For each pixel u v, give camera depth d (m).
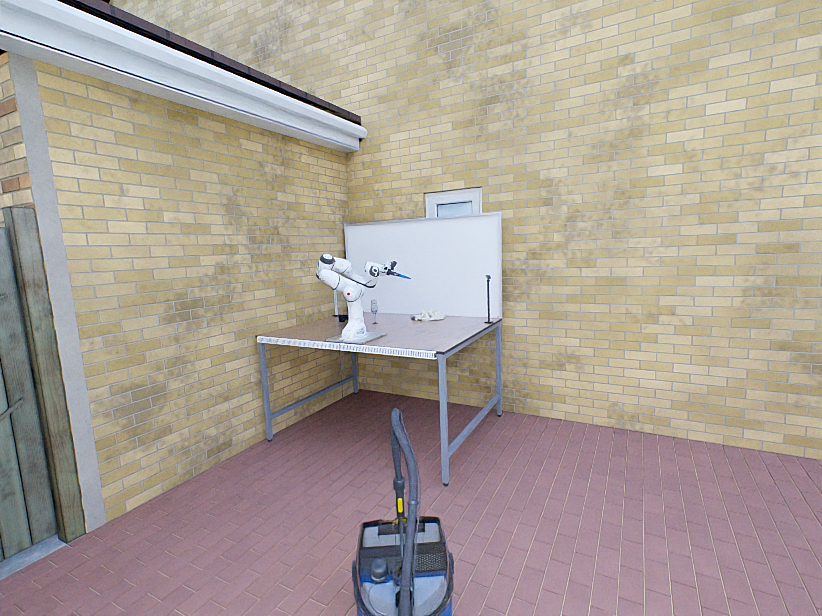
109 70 2.329
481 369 4.039
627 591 1.892
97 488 2.491
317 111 3.620
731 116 2.894
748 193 2.908
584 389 3.608
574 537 2.244
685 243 3.118
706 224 3.042
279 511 2.579
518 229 3.683
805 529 2.253
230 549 2.261
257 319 3.478
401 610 1.316
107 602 1.956
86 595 2.004
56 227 2.278
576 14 3.248
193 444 3.014
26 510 2.261
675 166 3.081
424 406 4.173
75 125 2.341
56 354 2.295
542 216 3.572
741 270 2.985
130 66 2.412
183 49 2.973
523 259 3.699
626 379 3.439
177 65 2.556
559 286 3.586
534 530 2.309
